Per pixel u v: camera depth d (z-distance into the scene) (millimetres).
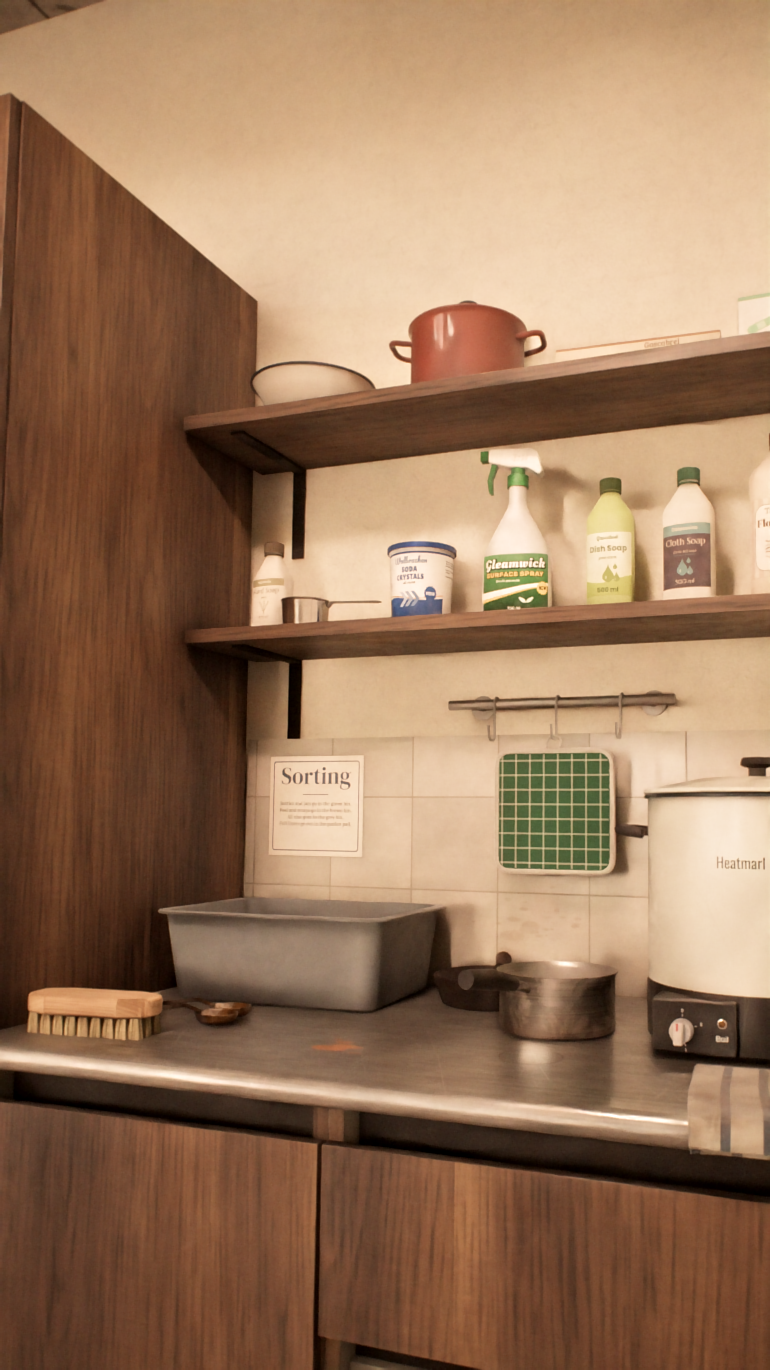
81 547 1448
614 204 1684
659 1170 1009
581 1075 1090
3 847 1306
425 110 1819
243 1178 1104
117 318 1528
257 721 1839
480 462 1730
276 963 1455
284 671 1828
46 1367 1171
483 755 1674
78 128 2093
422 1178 1035
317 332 1860
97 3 2102
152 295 1606
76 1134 1182
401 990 1514
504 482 1712
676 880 1213
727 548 1577
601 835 1531
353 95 1873
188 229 1977
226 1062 1133
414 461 1772
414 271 1801
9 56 2174
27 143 1368
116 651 1512
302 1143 1083
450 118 1801
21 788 1336
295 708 1806
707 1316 932
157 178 2013
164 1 2042
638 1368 949
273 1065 1122
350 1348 1093
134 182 2032
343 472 1819
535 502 1691
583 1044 1238
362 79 1869
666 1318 944
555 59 1740
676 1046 1162
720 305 1610
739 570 1568
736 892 1161
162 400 1624
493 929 1646
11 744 1321
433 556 1596
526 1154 1055
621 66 1698
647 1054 1189
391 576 1623
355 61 1877
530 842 1568
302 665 1817
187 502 1680
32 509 1363
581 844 1541
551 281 1711
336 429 1647
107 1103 1235
